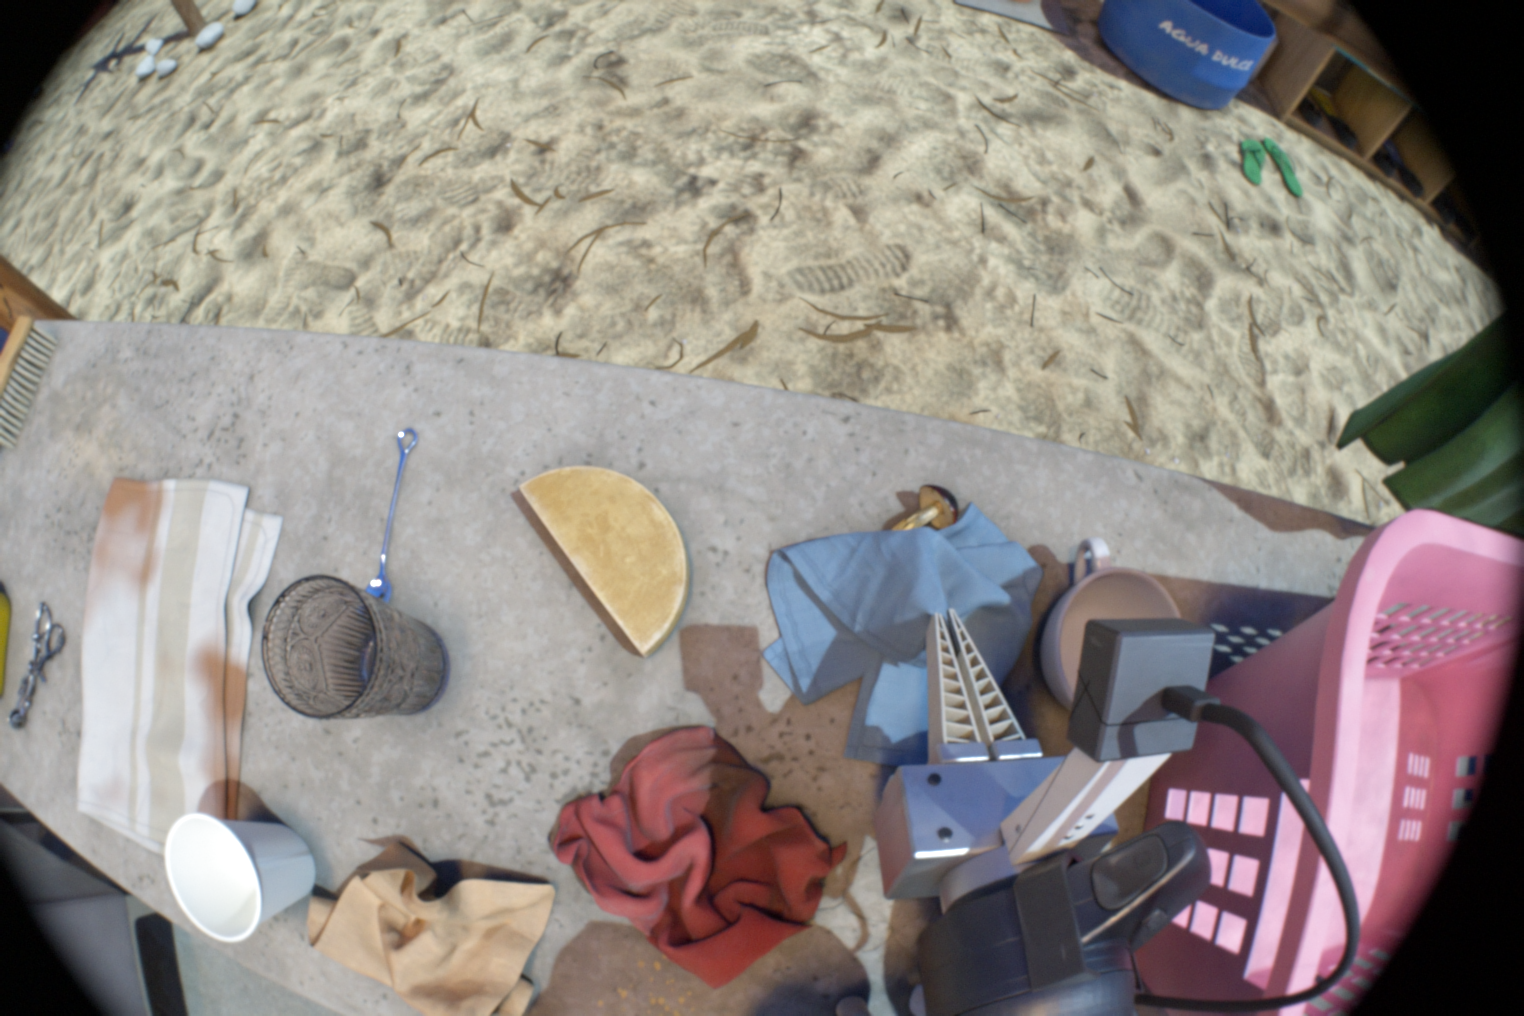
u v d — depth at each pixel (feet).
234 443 1.686
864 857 1.406
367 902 1.325
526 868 1.397
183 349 1.784
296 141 5.448
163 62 5.993
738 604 1.566
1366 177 5.631
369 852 1.394
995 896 0.761
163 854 1.338
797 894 1.315
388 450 1.673
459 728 1.485
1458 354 0.947
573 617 1.558
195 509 1.616
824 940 1.351
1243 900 0.854
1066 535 1.605
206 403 1.725
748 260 4.876
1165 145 5.421
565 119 5.351
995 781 0.953
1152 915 0.676
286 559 1.593
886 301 4.782
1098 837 0.871
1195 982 0.899
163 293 4.986
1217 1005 0.579
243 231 5.131
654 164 5.168
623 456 1.663
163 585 1.560
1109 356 4.703
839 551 1.529
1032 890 0.731
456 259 4.926
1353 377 4.726
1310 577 1.562
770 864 1.393
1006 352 4.682
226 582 1.559
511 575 1.585
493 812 1.433
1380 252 5.253
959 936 0.754
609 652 1.537
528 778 1.455
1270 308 4.889
